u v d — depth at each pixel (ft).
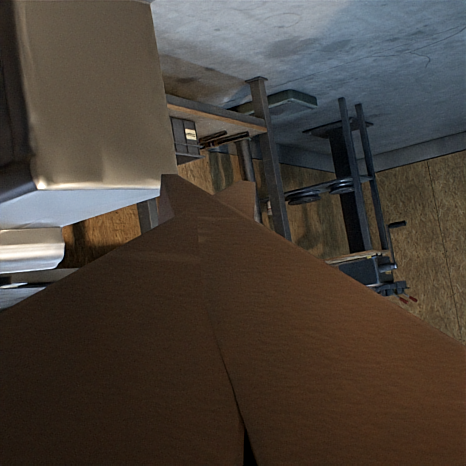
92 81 1.312
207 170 14.771
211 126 11.560
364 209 14.254
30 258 1.562
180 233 0.203
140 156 1.350
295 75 12.740
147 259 0.182
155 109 1.402
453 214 19.345
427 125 17.932
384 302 0.168
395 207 20.046
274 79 12.767
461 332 19.209
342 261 14.847
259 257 0.190
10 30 1.228
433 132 18.784
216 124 11.496
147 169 1.357
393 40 11.843
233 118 11.666
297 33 10.908
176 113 10.615
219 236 0.203
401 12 10.767
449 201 19.397
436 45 12.406
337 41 11.487
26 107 1.214
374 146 19.269
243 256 0.190
